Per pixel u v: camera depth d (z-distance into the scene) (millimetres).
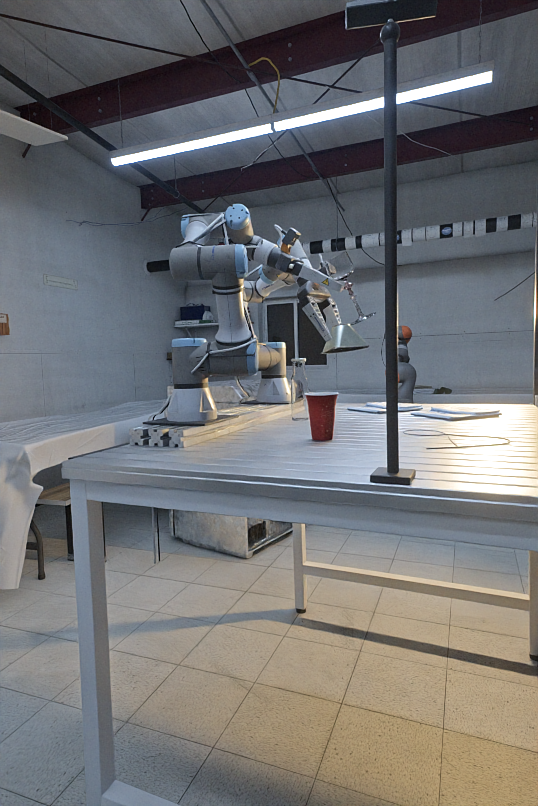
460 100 3791
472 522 716
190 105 3814
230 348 1217
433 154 4264
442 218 5098
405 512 753
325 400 1154
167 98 3474
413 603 2272
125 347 5126
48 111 3861
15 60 3322
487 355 4987
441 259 5134
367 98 2871
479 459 914
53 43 3178
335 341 1387
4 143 3821
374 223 5351
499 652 1893
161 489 937
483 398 4283
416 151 4312
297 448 1082
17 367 3911
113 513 3781
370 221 5365
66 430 2900
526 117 3994
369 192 5343
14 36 3111
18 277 3923
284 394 1748
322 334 1425
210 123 4040
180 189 5192
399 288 5245
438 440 1126
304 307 1422
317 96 3700
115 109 3637
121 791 1075
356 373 5491
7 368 3828
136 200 5303
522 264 4807
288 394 1760
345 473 840
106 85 3610
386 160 742
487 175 4917
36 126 2955
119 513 3775
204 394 1272
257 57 3210
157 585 2536
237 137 3208
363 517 781
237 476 860
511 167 4836
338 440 1169
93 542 1036
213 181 5045
